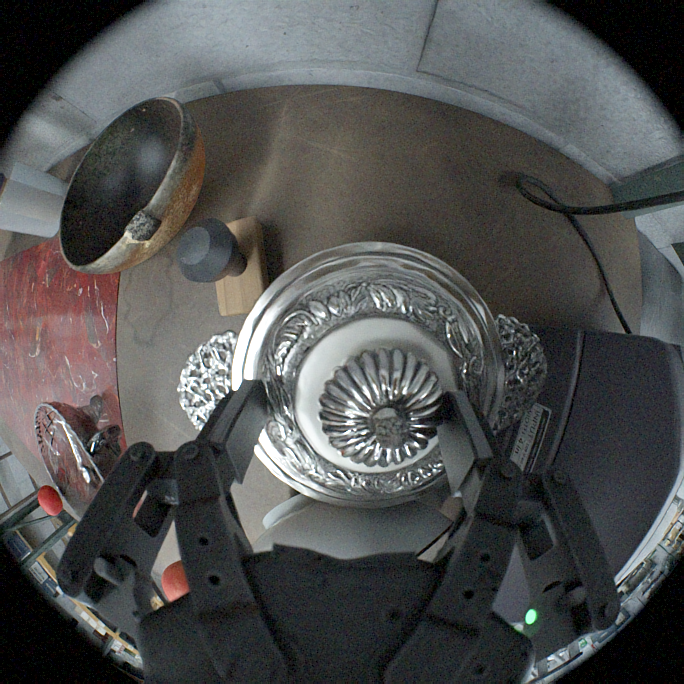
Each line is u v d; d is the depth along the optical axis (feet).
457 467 0.256
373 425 0.297
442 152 0.603
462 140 0.597
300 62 0.495
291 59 0.471
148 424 0.678
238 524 0.203
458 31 0.274
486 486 0.185
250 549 0.186
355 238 0.631
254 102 0.574
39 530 1.625
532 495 0.181
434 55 0.400
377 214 0.625
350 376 0.305
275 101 0.576
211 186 0.607
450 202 0.621
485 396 0.380
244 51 0.401
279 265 0.636
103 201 0.479
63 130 0.361
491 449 0.243
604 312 0.656
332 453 0.369
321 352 0.354
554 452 0.409
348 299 0.345
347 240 0.632
